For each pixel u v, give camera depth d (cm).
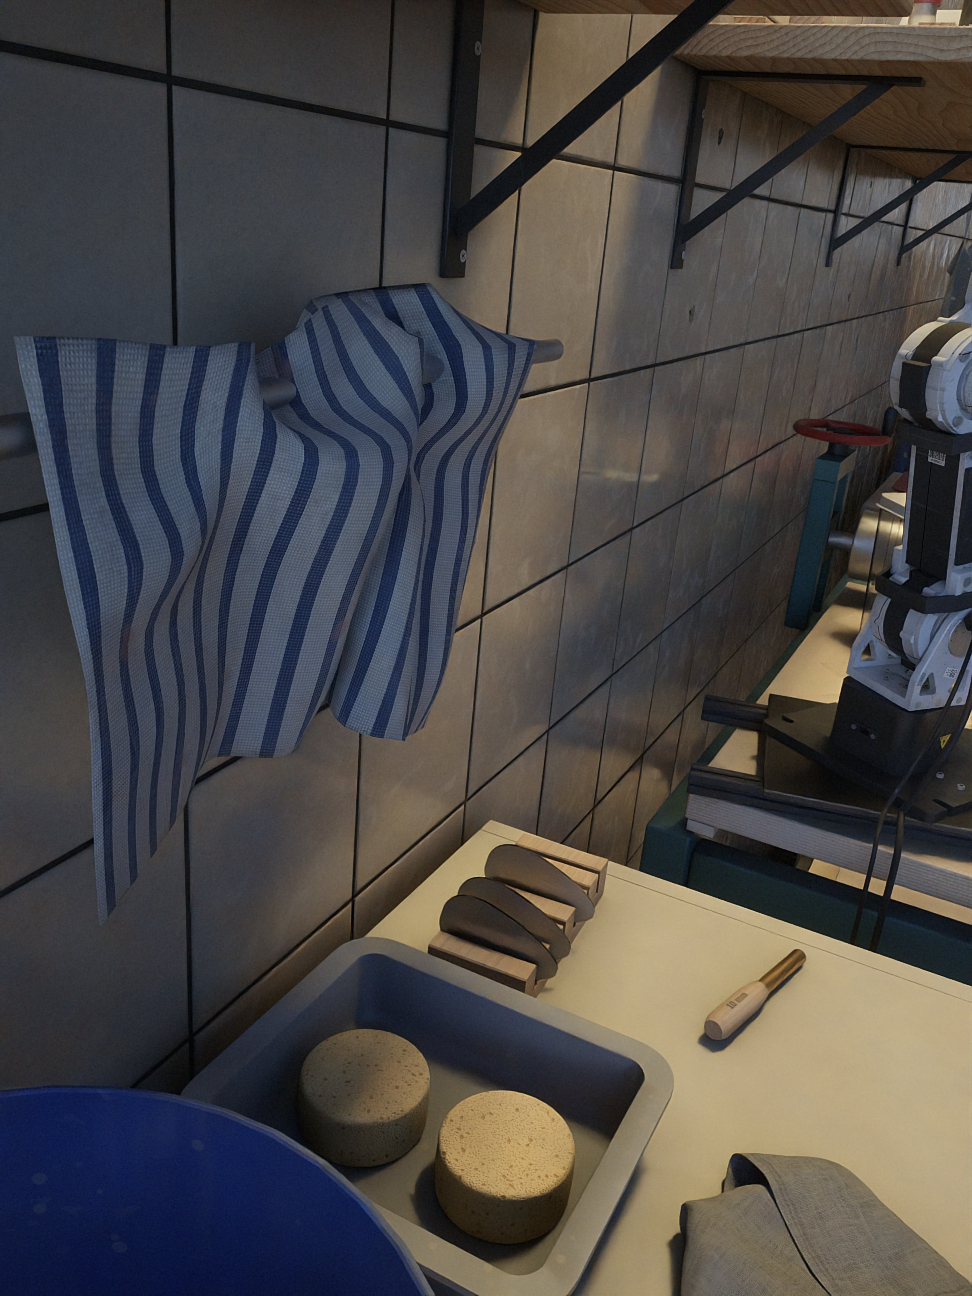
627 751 120.7
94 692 31.4
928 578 87.0
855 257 167.4
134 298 41.9
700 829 92.7
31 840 44.1
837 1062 63.0
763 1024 65.5
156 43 39.9
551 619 89.9
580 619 96.3
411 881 78.0
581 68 70.5
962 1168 56.5
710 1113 58.5
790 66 82.5
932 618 86.3
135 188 40.7
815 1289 47.8
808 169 128.9
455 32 56.7
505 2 60.4
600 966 69.2
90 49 37.5
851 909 89.0
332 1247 29.7
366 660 47.0
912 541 88.5
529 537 81.7
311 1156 29.8
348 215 52.6
